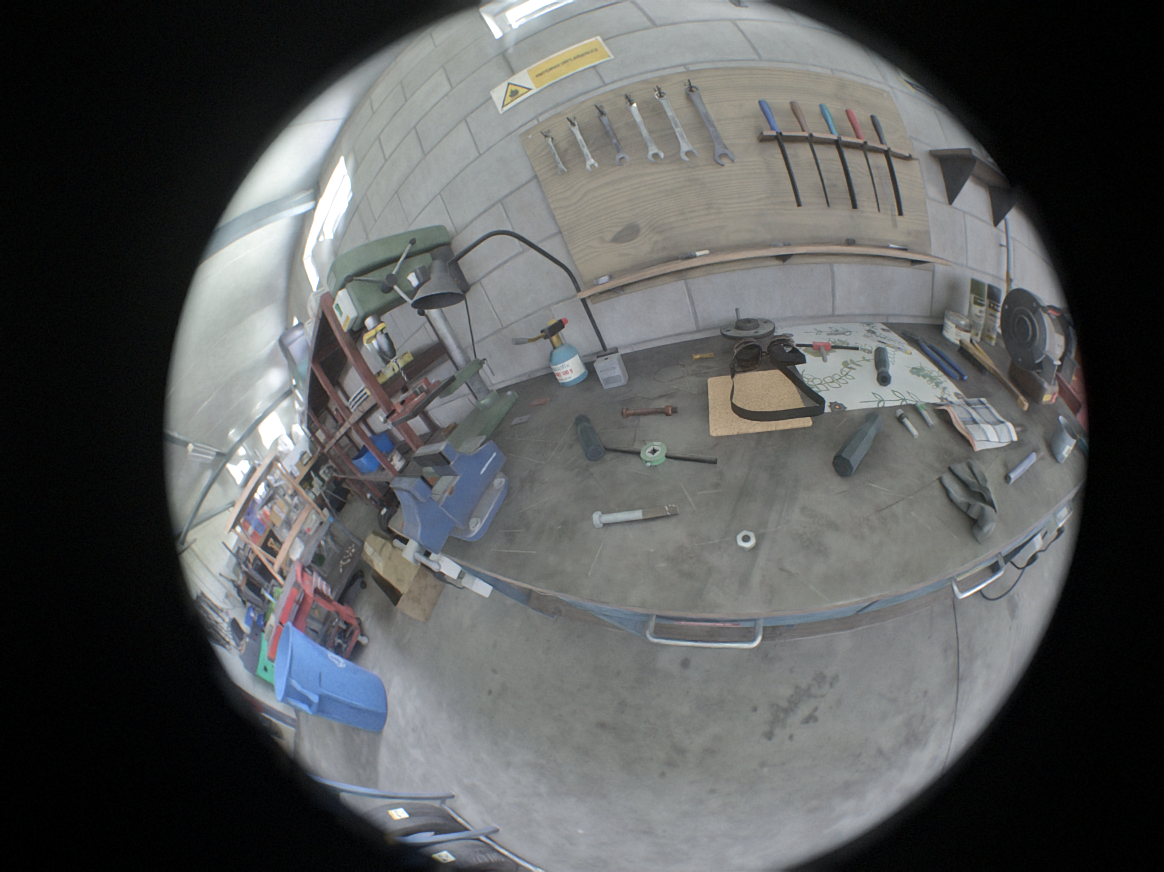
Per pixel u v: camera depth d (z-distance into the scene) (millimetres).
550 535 359
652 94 238
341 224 464
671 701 651
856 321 527
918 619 421
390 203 461
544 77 193
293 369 808
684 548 282
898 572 150
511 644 987
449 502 383
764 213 418
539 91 236
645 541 306
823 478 274
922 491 186
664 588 253
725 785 295
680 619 319
